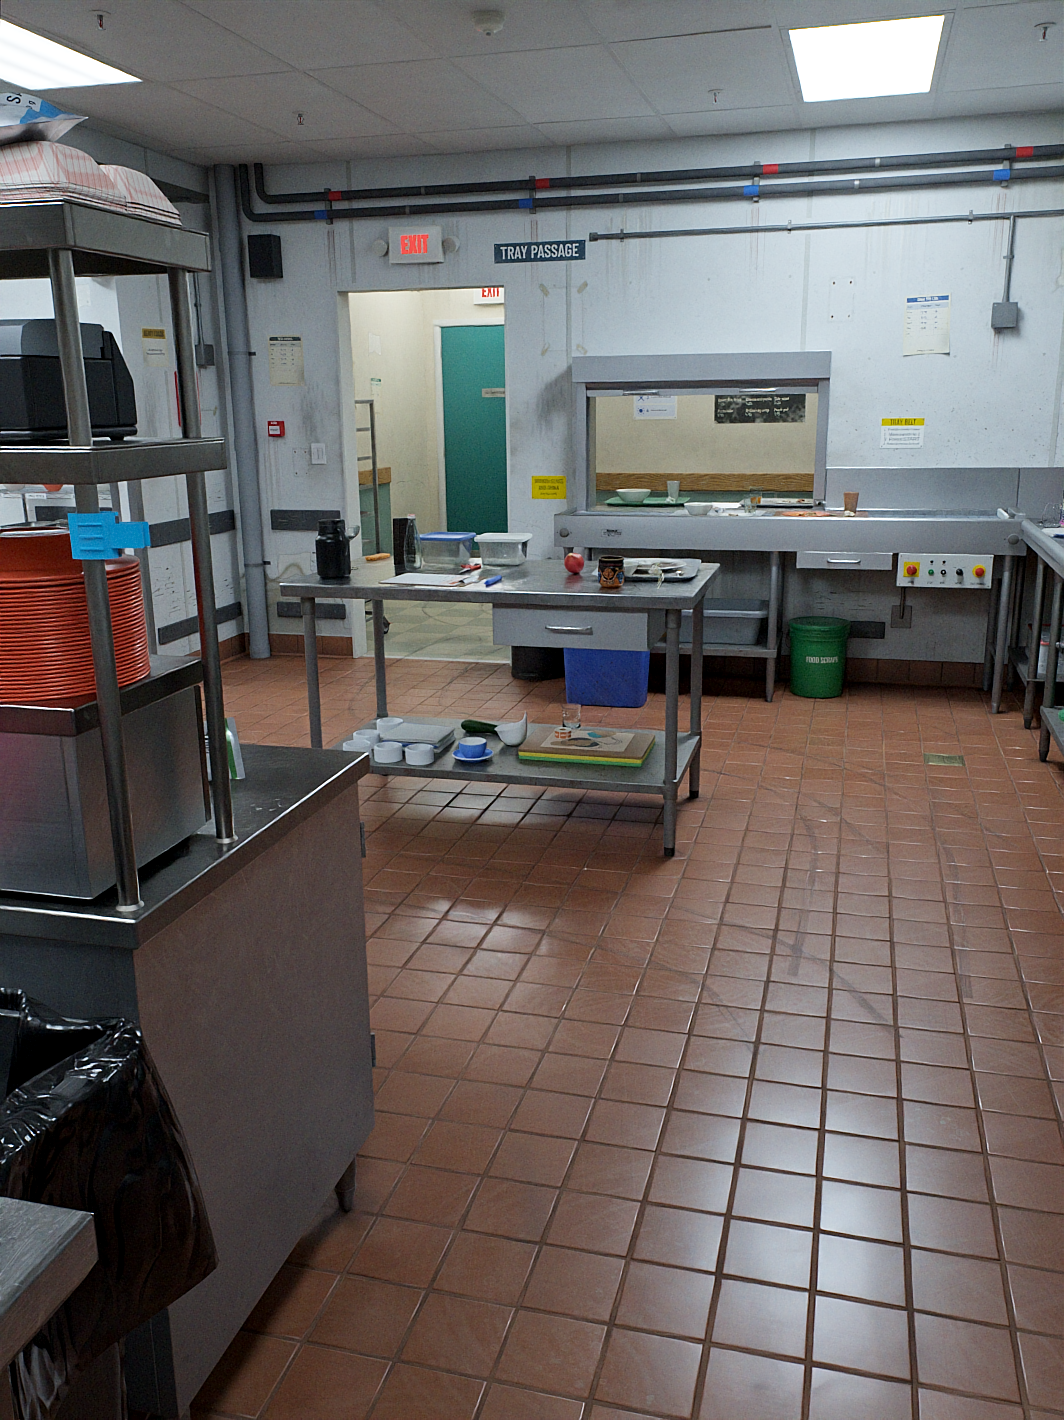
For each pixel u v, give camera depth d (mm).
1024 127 5639
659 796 4670
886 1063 2803
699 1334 2007
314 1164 2062
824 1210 2306
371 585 4059
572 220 6268
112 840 1485
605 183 6111
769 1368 1938
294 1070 1963
